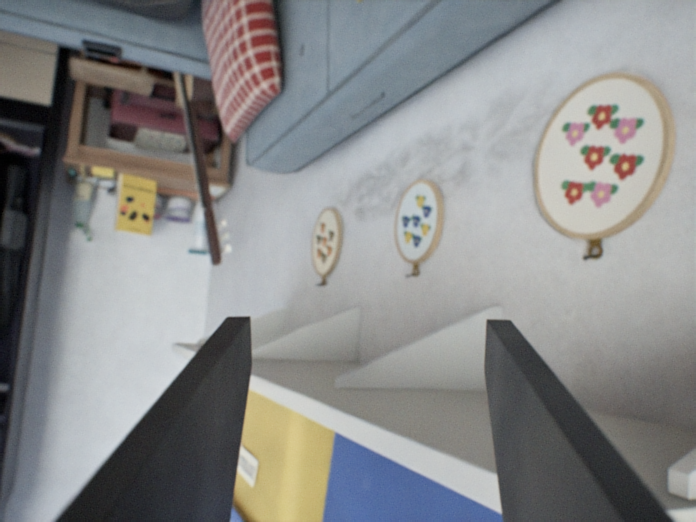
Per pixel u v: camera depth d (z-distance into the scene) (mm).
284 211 1772
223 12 1227
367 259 1198
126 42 1433
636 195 597
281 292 1711
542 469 72
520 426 83
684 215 560
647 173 587
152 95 2326
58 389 2472
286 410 738
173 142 2507
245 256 2166
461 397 668
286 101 1195
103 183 2297
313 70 1053
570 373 669
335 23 963
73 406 2492
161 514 62
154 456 60
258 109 1273
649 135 589
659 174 573
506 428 91
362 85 933
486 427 463
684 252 556
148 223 2348
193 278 2751
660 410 561
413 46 792
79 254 2548
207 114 1786
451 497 403
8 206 2252
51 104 2014
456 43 780
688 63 574
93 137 2611
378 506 491
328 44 988
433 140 1007
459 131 935
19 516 2376
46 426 2442
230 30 1207
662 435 482
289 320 1615
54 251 2507
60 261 2514
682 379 544
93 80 2122
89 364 2531
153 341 2652
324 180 1481
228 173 2632
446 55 817
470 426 463
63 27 1374
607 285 634
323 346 1150
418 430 429
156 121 2361
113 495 52
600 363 632
